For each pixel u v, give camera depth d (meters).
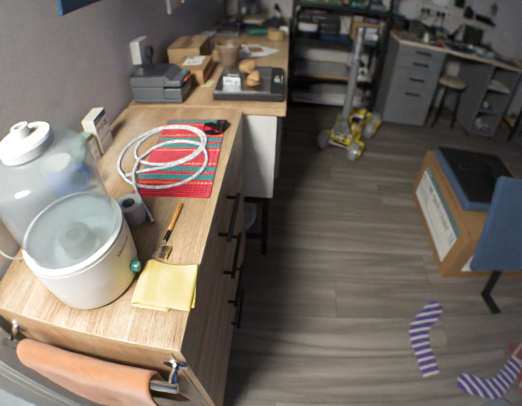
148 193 0.680
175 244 0.583
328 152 2.223
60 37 0.610
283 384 1.102
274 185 1.941
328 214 1.773
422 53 2.068
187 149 0.806
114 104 0.940
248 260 1.530
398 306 1.350
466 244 1.267
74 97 0.720
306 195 1.883
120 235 0.454
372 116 2.436
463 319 1.283
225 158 0.785
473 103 2.425
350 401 1.048
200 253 0.571
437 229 1.550
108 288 0.456
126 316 0.470
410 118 2.511
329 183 1.971
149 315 0.475
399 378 1.105
